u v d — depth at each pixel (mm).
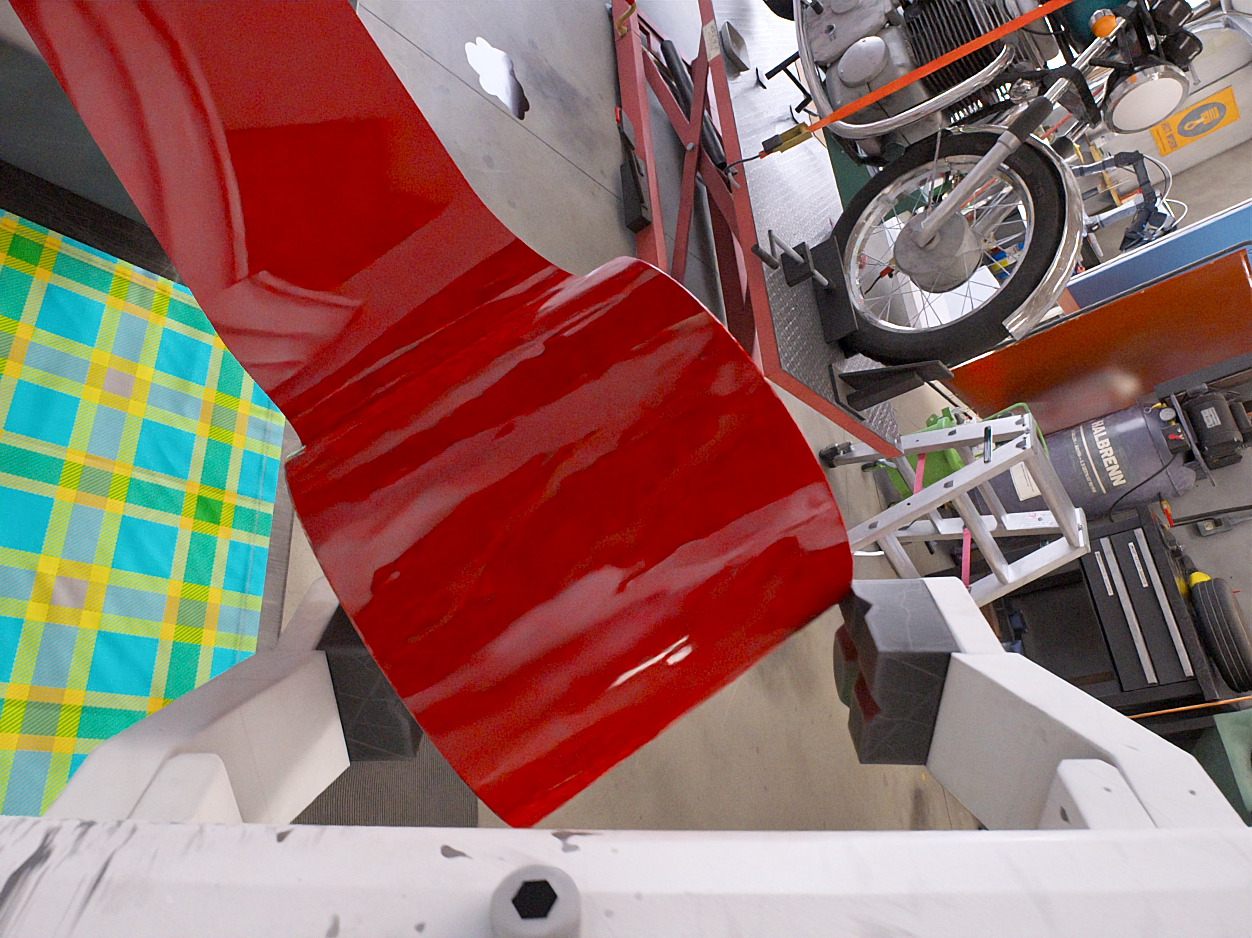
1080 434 3408
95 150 311
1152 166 6465
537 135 2402
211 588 330
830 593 100
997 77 2088
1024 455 2416
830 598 101
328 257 140
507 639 83
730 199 2450
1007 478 3534
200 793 74
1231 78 5716
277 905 55
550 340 95
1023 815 87
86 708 282
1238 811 2641
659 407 88
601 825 1652
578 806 1624
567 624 84
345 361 135
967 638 94
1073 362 3721
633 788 1758
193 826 63
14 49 270
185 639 315
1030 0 2046
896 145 2294
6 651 270
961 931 53
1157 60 1815
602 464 86
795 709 2367
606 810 1677
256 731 87
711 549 88
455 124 2114
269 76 142
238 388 371
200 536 334
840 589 101
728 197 2458
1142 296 3288
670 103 2790
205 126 139
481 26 2381
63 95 288
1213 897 55
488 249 142
